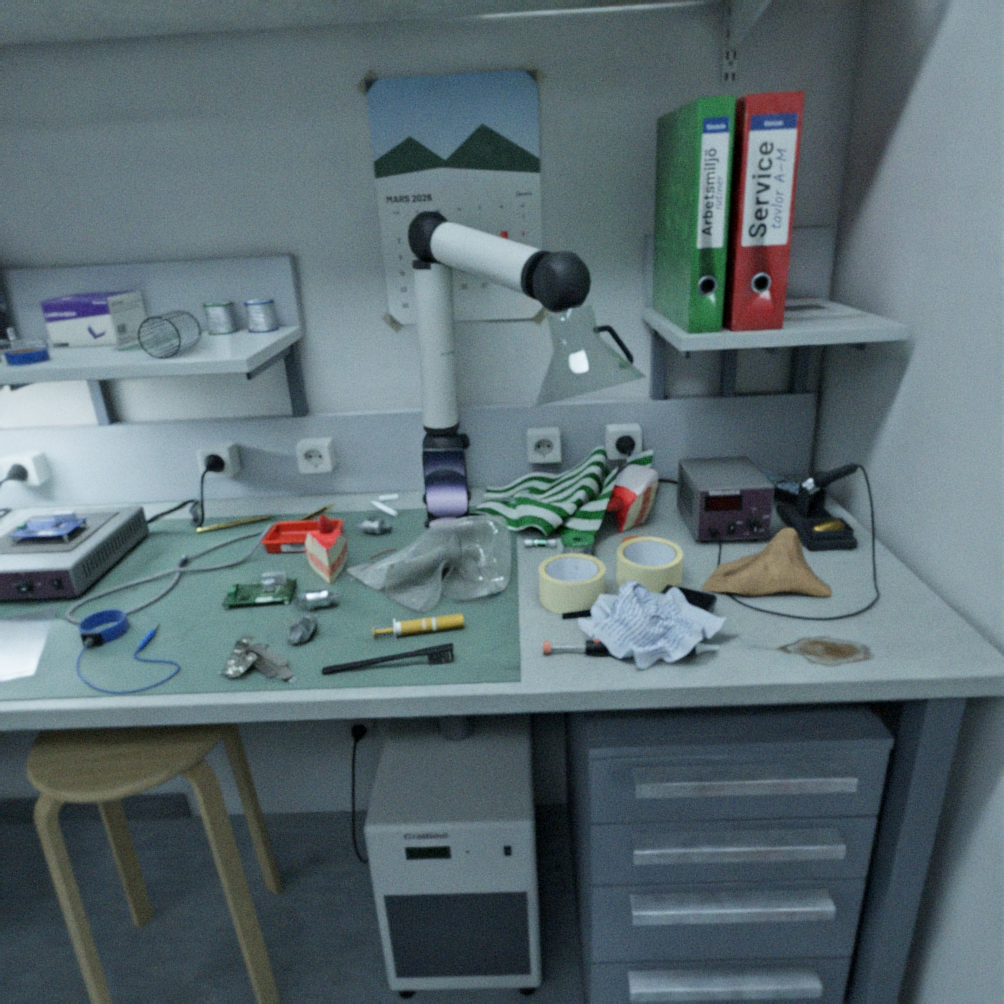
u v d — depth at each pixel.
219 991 1.485
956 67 0.986
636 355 1.458
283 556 1.270
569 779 1.620
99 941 1.602
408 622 1.012
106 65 1.277
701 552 1.208
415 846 1.282
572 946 1.536
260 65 1.274
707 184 1.039
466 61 1.269
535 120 1.297
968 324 0.984
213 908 1.664
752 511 1.202
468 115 1.295
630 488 1.258
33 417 1.519
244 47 1.264
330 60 1.270
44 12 1.072
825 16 1.239
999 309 0.920
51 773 1.205
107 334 1.291
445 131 1.305
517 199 1.346
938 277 1.048
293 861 1.773
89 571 1.181
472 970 1.398
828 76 1.272
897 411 1.177
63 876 1.220
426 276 1.276
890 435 1.203
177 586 1.187
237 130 1.313
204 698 0.911
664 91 1.283
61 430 1.493
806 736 1.023
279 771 1.866
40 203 1.362
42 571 1.133
